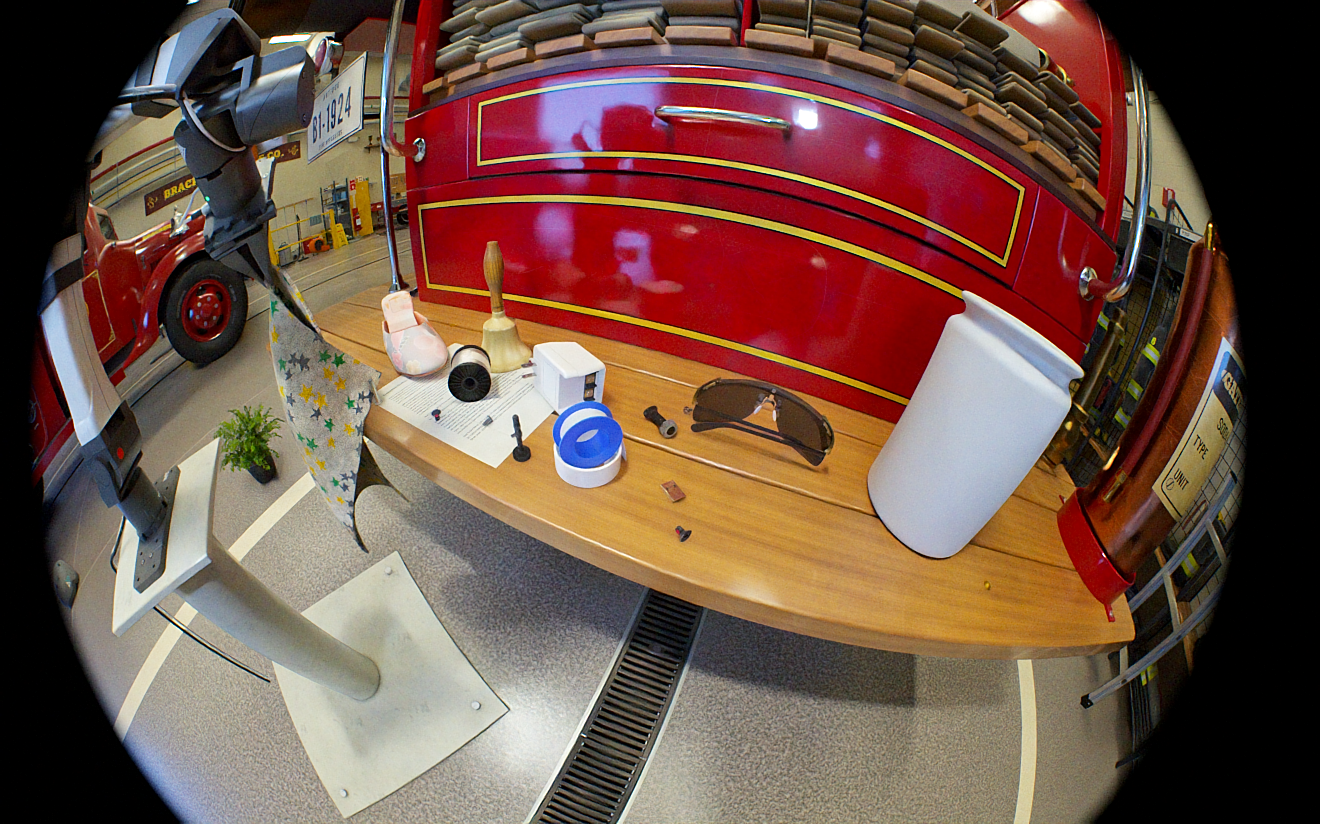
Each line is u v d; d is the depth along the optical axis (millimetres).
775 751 464
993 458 165
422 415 338
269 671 363
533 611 711
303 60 66
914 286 306
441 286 583
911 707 479
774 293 387
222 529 587
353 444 309
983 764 253
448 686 518
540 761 437
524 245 475
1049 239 173
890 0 121
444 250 533
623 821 347
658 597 780
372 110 5854
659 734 508
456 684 526
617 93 302
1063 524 227
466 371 343
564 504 270
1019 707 331
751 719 531
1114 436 670
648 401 395
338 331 510
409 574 709
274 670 373
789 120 261
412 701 466
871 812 285
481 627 656
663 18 288
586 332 524
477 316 566
